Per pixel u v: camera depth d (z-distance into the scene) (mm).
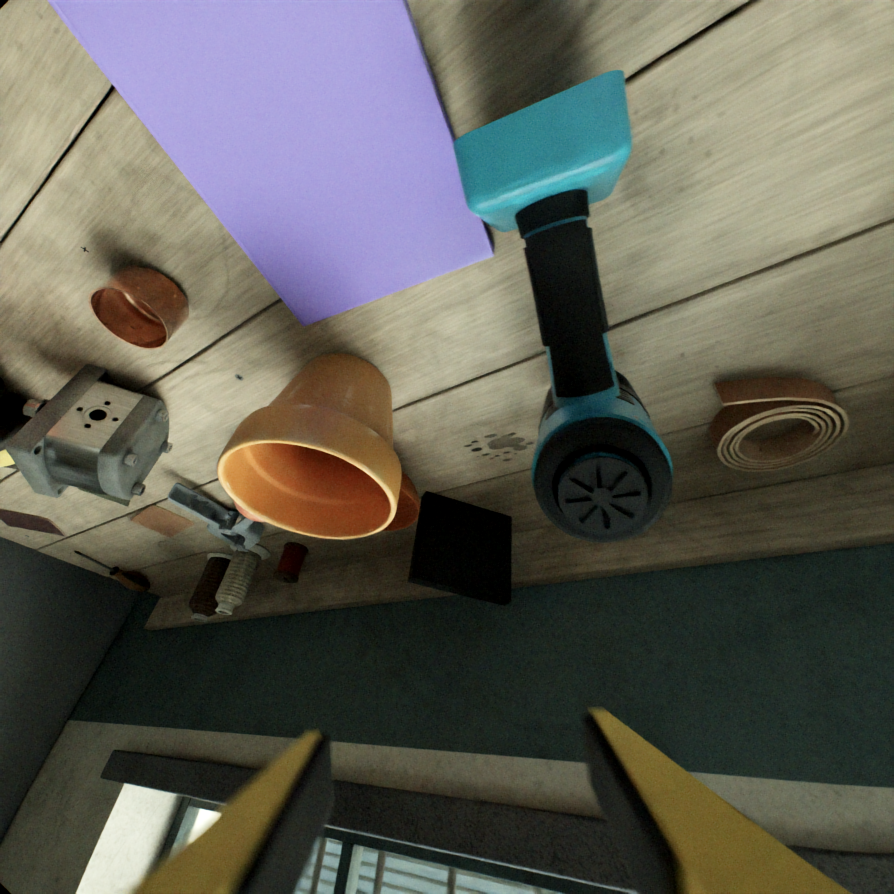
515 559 571
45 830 778
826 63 206
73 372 436
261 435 280
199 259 322
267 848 54
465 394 404
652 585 483
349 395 333
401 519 517
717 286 300
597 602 504
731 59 209
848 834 309
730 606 431
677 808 53
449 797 436
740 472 451
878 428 383
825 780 331
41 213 306
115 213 300
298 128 240
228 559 775
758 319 313
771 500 449
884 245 266
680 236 275
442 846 412
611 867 343
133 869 720
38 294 363
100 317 329
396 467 329
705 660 415
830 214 256
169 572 891
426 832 426
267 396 435
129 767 717
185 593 984
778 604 412
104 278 344
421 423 443
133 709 859
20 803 864
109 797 742
